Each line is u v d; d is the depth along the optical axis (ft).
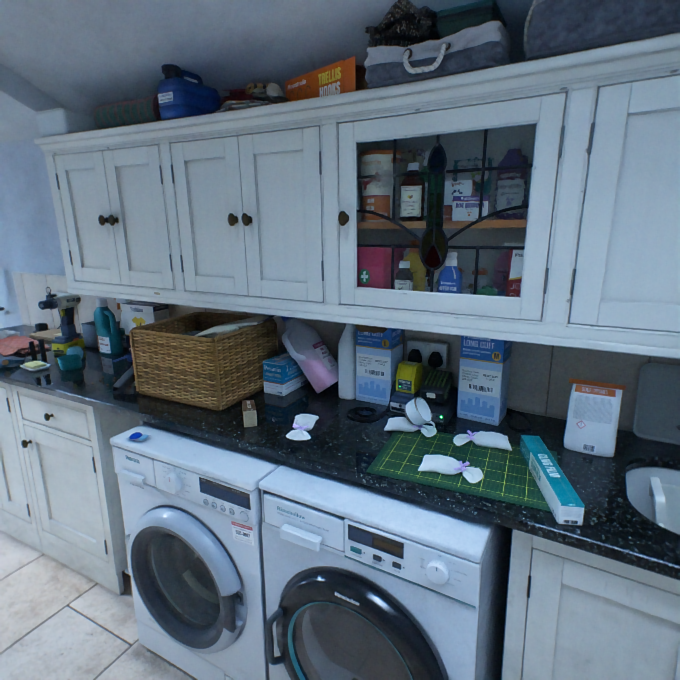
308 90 4.640
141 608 5.547
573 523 3.232
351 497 3.889
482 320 4.068
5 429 7.168
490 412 4.792
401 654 3.587
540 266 3.747
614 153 3.357
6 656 5.751
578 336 3.727
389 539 3.552
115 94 6.370
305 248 4.833
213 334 6.133
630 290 3.518
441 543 3.347
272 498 4.089
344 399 5.529
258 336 5.702
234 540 4.453
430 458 3.940
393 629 3.575
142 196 5.832
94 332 7.835
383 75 3.901
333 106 4.245
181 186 5.436
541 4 3.314
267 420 4.972
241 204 5.071
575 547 3.161
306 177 4.605
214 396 5.189
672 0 2.972
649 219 3.370
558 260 3.676
